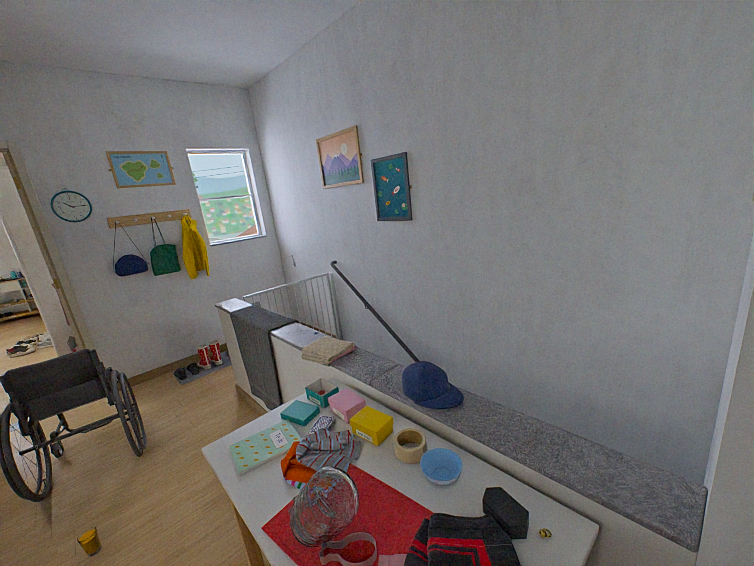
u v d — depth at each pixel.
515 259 1.880
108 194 2.872
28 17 1.942
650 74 1.285
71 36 2.185
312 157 3.018
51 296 3.651
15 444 2.491
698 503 0.688
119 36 2.252
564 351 1.817
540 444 0.885
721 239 1.265
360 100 2.410
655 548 0.681
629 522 0.705
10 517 1.849
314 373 1.642
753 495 0.545
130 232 3.009
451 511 0.796
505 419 0.992
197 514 1.731
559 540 0.706
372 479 0.906
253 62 2.902
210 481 1.933
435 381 1.108
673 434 1.549
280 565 0.722
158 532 1.657
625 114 1.370
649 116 1.319
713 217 1.265
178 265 3.236
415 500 0.835
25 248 3.472
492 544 0.692
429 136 2.072
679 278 1.384
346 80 2.457
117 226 2.927
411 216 2.340
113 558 1.554
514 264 1.892
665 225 1.372
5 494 2.018
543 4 1.471
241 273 3.729
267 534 0.791
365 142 2.485
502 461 0.915
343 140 2.645
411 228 2.382
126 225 2.969
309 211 3.293
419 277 2.453
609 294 1.586
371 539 0.738
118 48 2.404
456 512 0.793
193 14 2.103
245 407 2.612
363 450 1.019
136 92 2.910
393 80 2.156
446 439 1.059
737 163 1.185
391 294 2.731
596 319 1.657
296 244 3.660
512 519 0.722
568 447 0.865
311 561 0.719
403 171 2.287
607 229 1.522
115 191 2.901
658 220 1.384
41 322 5.795
